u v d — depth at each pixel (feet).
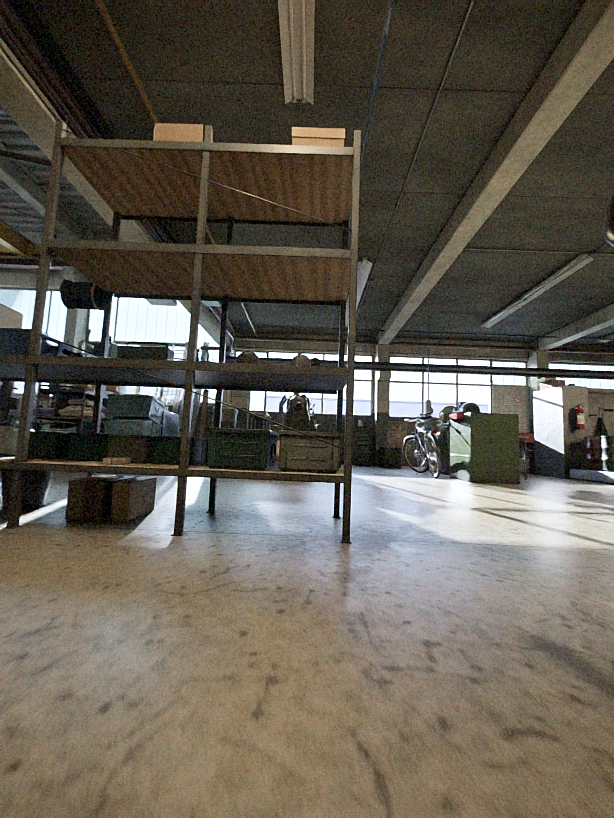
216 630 2.708
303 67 8.960
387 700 2.032
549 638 2.792
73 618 2.799
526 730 1.853
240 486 11.621
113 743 1.672
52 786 1.456
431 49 8.697
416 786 1.520
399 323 24.955
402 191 13.437
